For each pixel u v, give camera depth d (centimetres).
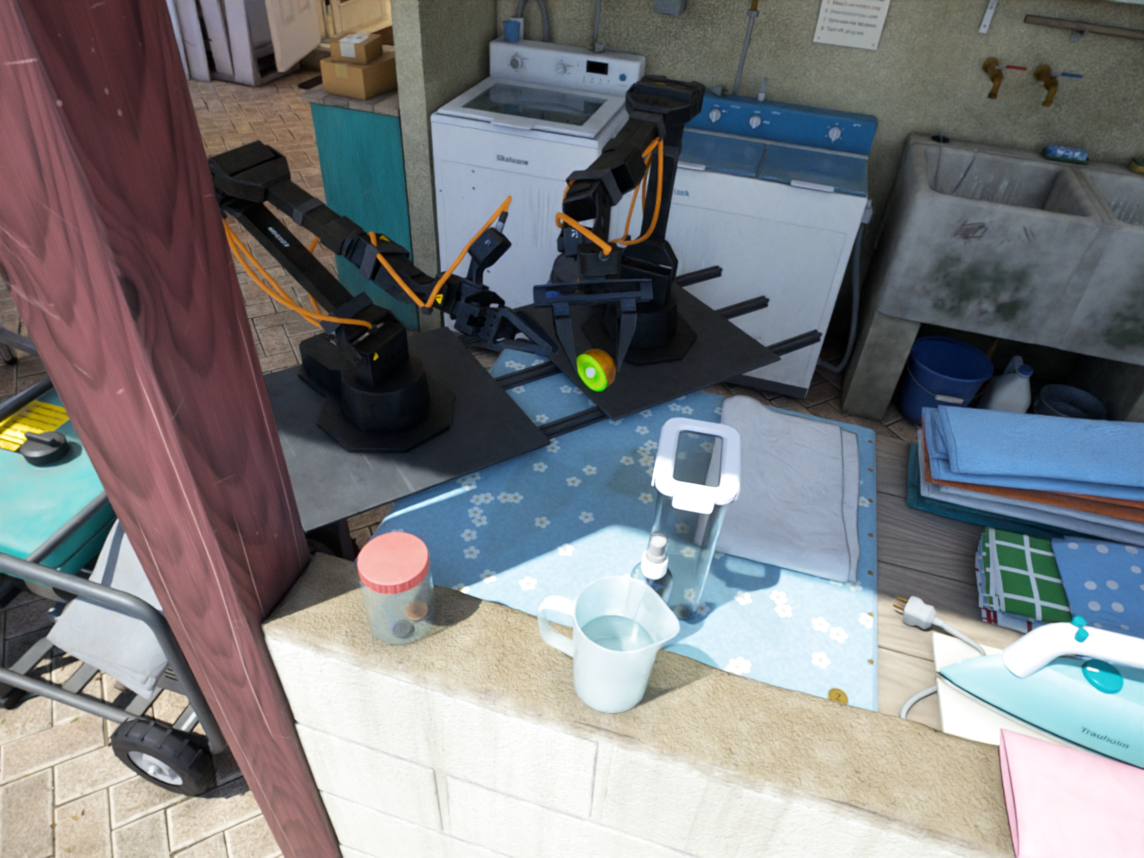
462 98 247.7
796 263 246.0
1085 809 67.0
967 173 252.6
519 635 82.5
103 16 47.8
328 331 108.5
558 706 76.2
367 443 112.0
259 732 97.0
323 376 121.0
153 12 51.3
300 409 118.6
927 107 256.5
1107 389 263.3
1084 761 70.1
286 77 555.0
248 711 93.9
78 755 163.6
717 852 83.1
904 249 229.1
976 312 233.9
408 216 270.4
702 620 95.3
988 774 73.4
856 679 90.0
